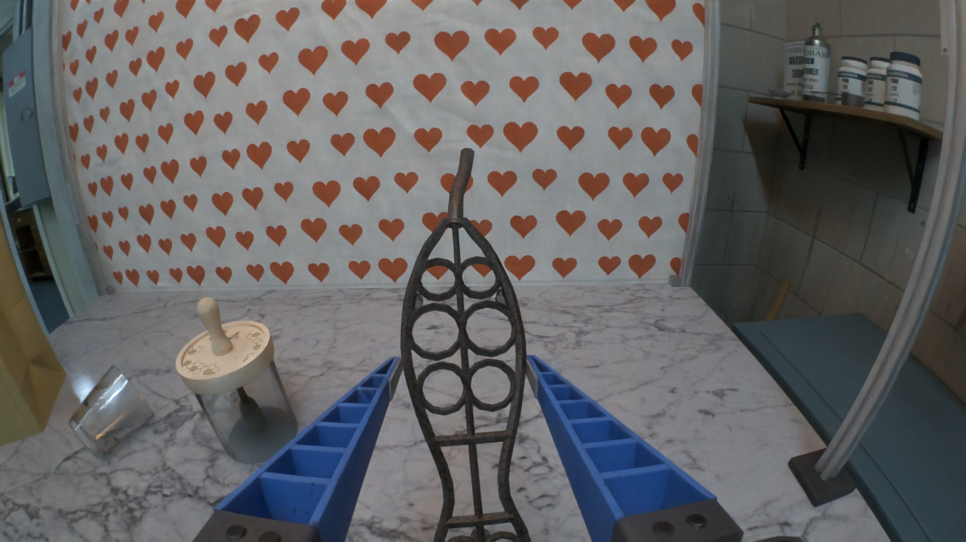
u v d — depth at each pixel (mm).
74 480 251
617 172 606
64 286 1279
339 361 497
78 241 973
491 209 635
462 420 403
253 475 80
